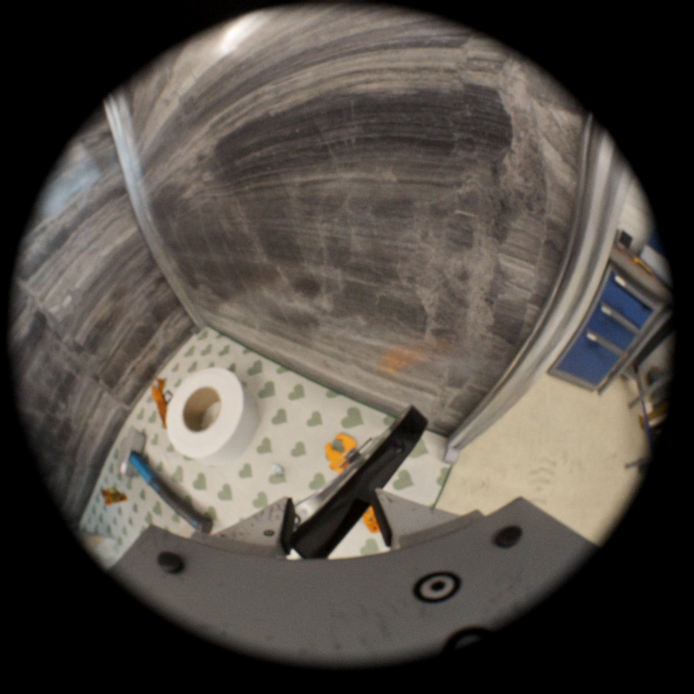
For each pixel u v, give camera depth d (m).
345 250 0.150
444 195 0.090
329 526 0.064
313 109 0.079
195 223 0.215
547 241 0.072
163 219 0.250
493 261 0.100
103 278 0.241
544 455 0.675
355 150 0.093
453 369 0.178
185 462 0.281
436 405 0.232
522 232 0.079
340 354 0.258
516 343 0.125
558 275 0.075
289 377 0.377
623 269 0.283
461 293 0.126
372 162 0.095
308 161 0.109
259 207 0.155
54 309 0.130
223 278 0.276
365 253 0.143
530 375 0.114
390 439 0.111
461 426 0.226
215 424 0.273
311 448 0.292
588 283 0.054
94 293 0.228
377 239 0.131
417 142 0.076
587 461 0.495
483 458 0.784
